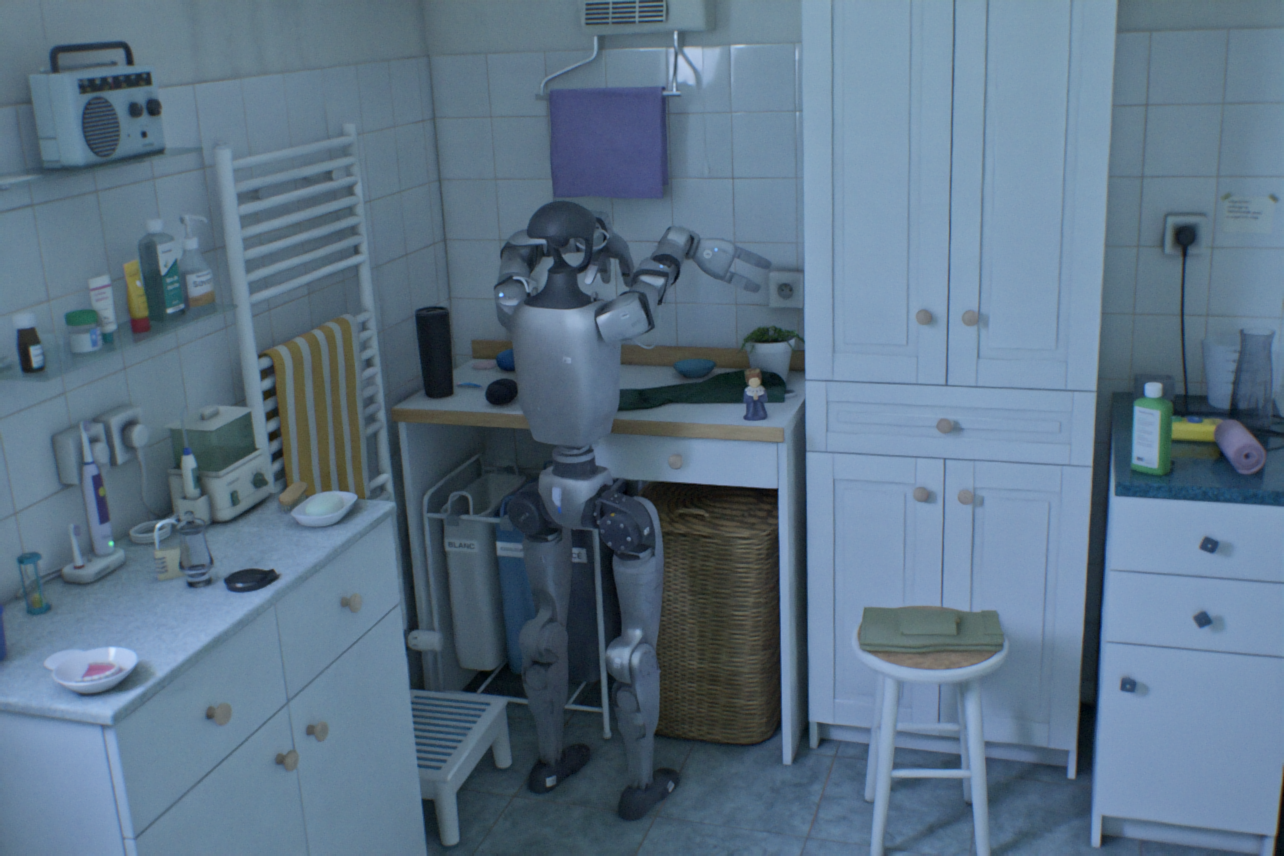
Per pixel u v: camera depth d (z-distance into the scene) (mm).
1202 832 2797
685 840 2913
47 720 1828
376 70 3156
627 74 3264
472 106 3405
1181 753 2688
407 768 2612
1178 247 2973
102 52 2293
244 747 2087
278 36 2785
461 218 3504
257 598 2108
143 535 2342
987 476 2904
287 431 2721
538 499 2930
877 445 2957
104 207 2306
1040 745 3049
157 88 2256
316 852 2305
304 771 2256
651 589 2900
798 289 3255
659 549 2894
